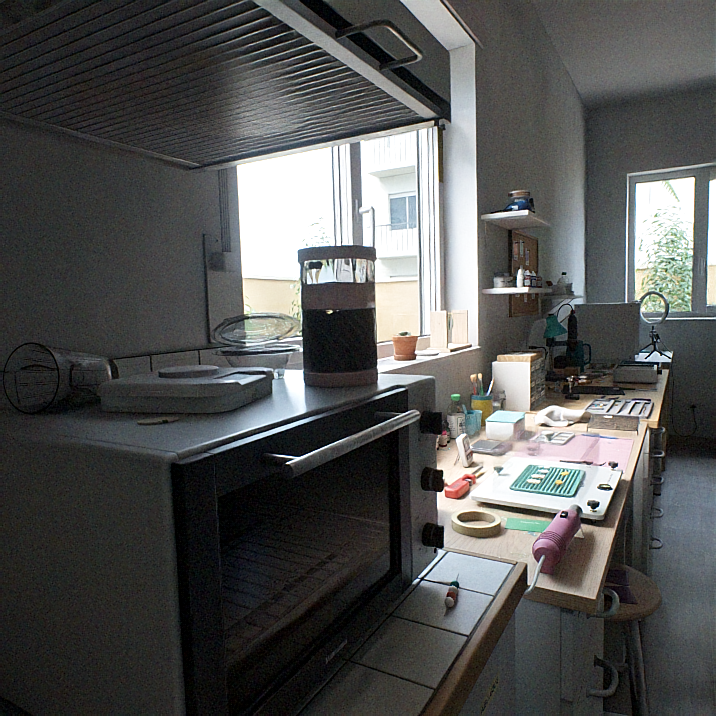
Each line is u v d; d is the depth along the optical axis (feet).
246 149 2.640
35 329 2.388
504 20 8.316
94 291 2.623
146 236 2.870
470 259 7.471
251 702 1.495
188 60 1.681
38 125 2.200
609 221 15.354
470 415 6.103
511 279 7.966
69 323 2.519
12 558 1.619
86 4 1.360
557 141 11.848
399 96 2.005
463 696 1.907
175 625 1.301
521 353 7.968
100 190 2.640
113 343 2.715
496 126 8.066
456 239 7.542
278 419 1.644
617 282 15.392
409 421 1.934
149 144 2.515
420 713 1.724
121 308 2.750
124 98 1.965
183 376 1.931
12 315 2.305
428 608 2.306
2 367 2.275
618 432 6.045
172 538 1.287
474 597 2.381
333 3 1.525
